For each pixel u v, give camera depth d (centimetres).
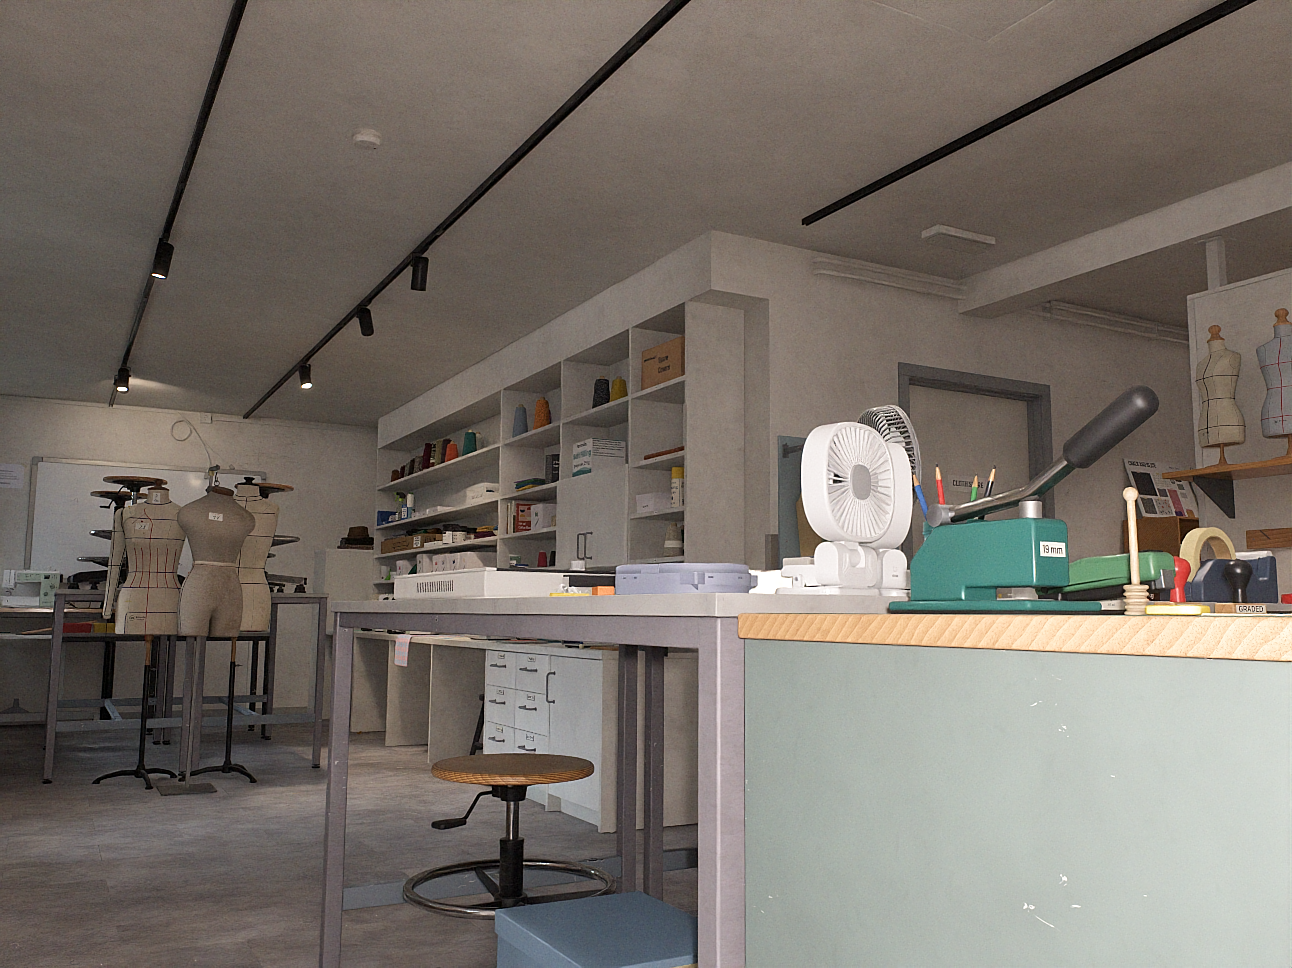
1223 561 160.6
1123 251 462.9
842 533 134.1
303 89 353.0
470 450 756.4
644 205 450.8
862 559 138.7
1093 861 71.0
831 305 506.9
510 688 542.9
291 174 421.9
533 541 691.3
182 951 287.4
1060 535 92.3
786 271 496.1
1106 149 393.1
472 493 737.2
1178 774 66.1
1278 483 403.8
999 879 77.8
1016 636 76.8
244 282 561.4
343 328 651.2
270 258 522.8
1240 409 418.7
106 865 383.0
